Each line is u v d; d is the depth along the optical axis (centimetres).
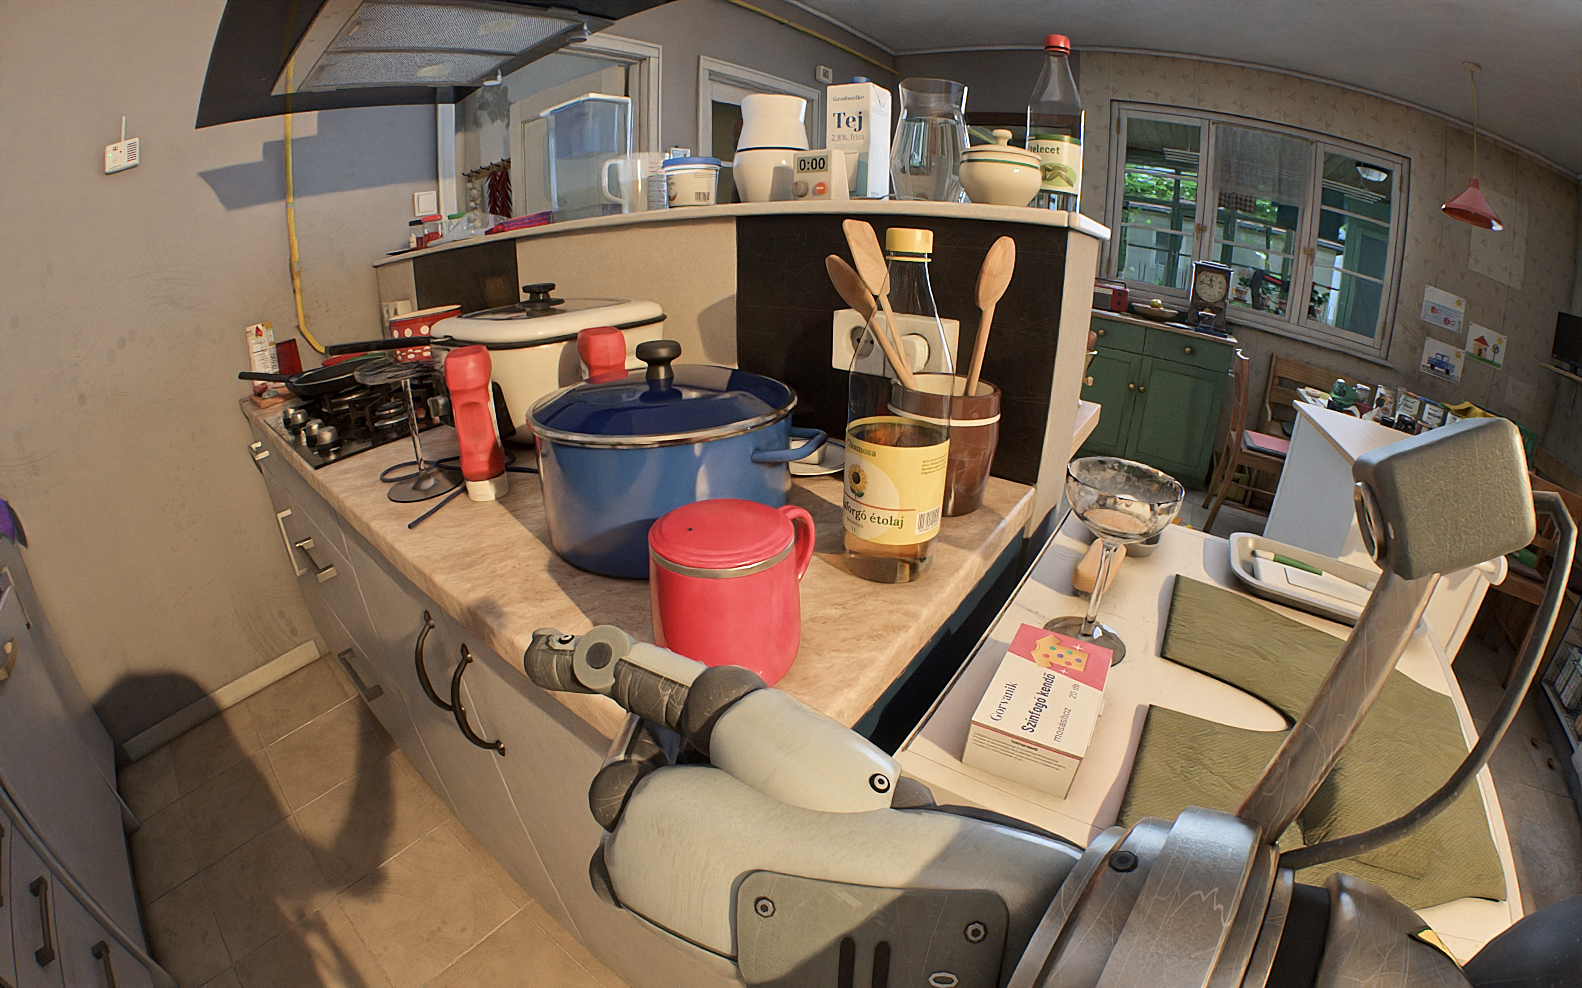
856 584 49.9
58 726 65.7
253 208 114.6
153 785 105.4
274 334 134.3
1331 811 28.6
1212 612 53.1
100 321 84.5
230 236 111.8
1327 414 129.3
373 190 144.8
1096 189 318.2
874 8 266.0
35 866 35.1
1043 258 59.1
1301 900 5.5
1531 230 155.2
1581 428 150.0
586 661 12.4
